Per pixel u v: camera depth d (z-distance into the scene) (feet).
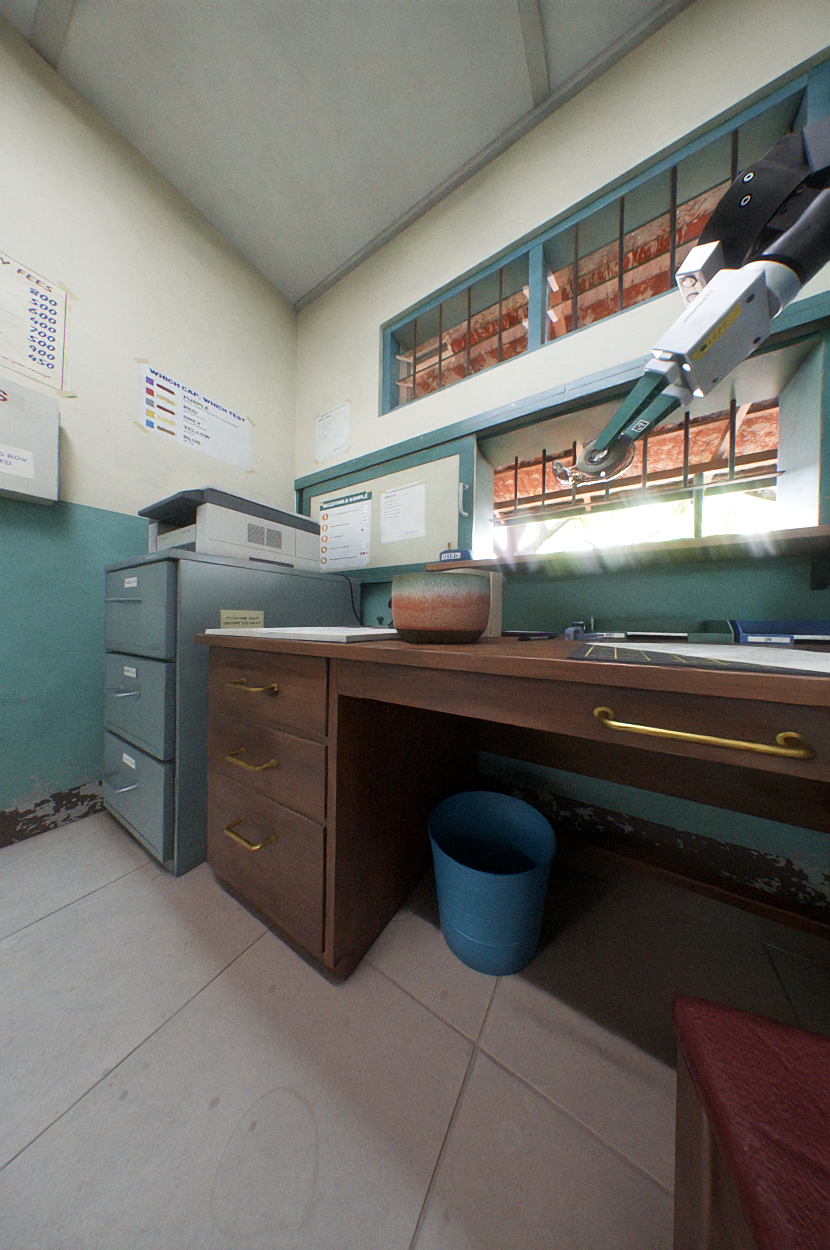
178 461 3.588
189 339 3.658
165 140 3.176
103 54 2.693
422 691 1.276
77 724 2.945
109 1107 1.225
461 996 1.597
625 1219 1.005
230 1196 1.039
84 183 2.922
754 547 1.898
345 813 1.612
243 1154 1.120
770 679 0.716
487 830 2.344
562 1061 1.364
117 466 3.150
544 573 2.953
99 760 3.076
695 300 0.954
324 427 4.538
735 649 1.254
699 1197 0.585
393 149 3.222
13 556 2.615
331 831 1.569
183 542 2.772
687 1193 0.625
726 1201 0.540
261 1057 1.368
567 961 1.765
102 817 2.997
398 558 3.714
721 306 0.913
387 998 1.586
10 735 2.618
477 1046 1.415
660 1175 1.085
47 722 2.788
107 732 2.941
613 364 2.667
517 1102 1.247
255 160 3.309
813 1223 0.427
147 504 3.357
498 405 3.191
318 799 1.600
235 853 2.009
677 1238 0.659
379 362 4.029
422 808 2.275
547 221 2.956
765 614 2.186
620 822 2.630
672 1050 1.402
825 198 0.798
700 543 1.904
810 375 2.158
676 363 1.045
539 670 0.981
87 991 1.603
